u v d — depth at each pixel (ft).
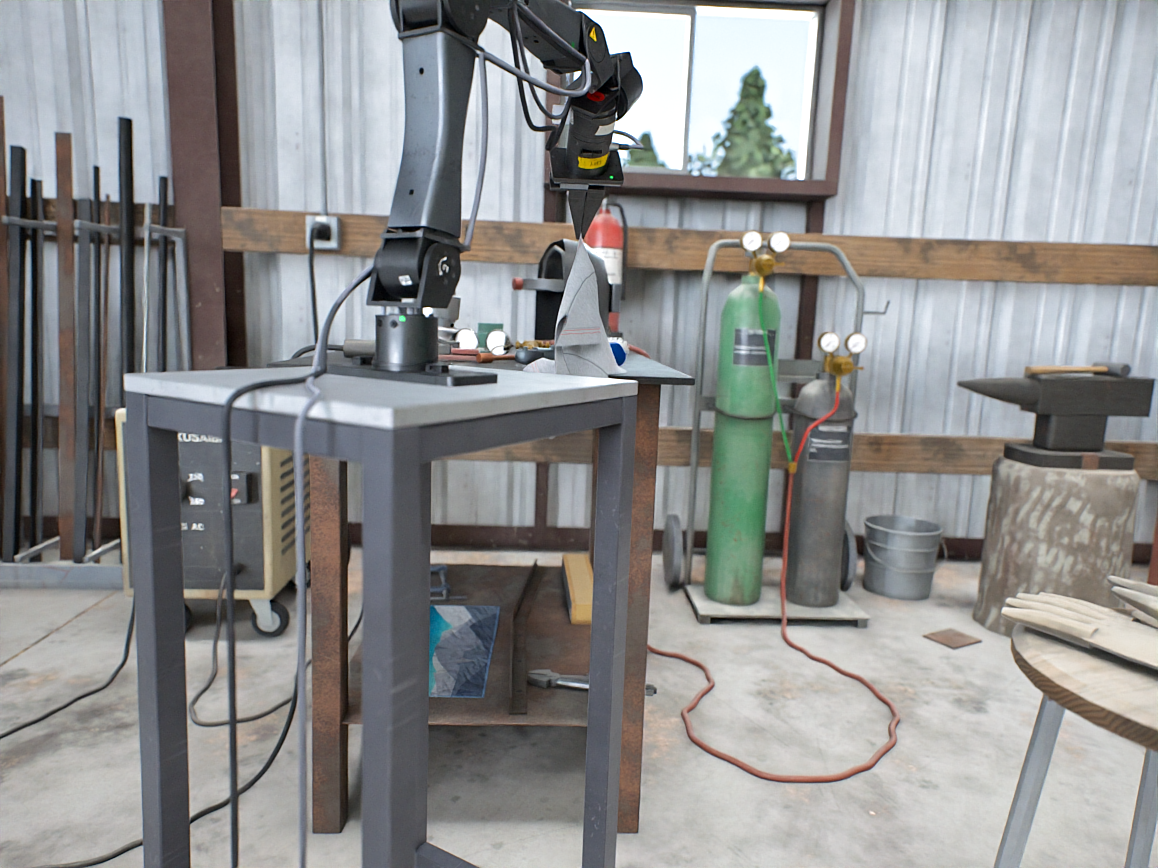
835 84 8.890
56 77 9.152
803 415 7.927
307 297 9.626
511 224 8.959
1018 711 6.375
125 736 5.534
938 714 6.260
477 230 8.953
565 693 4.930
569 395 2.596
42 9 9.028
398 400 2.073
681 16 9.283
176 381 2.359
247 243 8.866
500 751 5.477
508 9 2.843
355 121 9.440
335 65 9.240
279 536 7.098
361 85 9.336
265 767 5.001
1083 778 5.477
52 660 6.646
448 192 2.672
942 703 6.445
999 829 4.877
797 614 7.921
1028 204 9.839
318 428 2.066
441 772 5.209
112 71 9.151
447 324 5.540
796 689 6.569
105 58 9.128
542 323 7.024
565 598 6.567
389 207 9.503
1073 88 9.657
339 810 4.563
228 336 9.617
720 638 7.546
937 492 10.368
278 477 7.019
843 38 8.820
